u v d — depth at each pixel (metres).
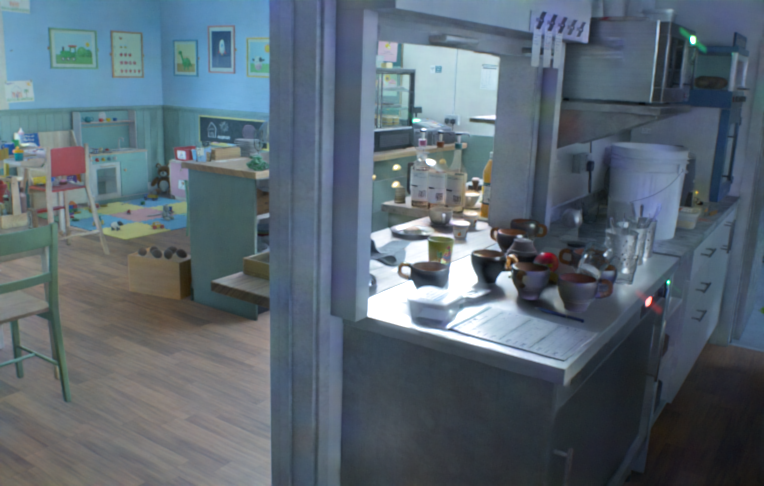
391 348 1.718
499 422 1.578
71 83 7.249
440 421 1.672
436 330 1.660
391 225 3.236
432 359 1.653
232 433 2.882
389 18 1.638
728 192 3.749
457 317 1.754
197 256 4.384
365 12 1.528
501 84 2.679
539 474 1.543
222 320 4.174
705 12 3.766
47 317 3.030
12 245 2.727
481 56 5.852
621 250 2.171
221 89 7.667
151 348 3.717
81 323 4.032
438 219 2.745
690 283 2.877
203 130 7.917
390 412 1.756
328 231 1.661
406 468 1.759
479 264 2.019
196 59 7.782
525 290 1.897
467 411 1.623
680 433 2.996
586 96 2.657
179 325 4.066
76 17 7.169
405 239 2.558
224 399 3.177
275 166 1.668
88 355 3.592
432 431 1.691
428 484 1.728
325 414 1.774
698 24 3.798
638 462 2.681
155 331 3.958
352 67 1.566
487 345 1.577
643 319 2.172
